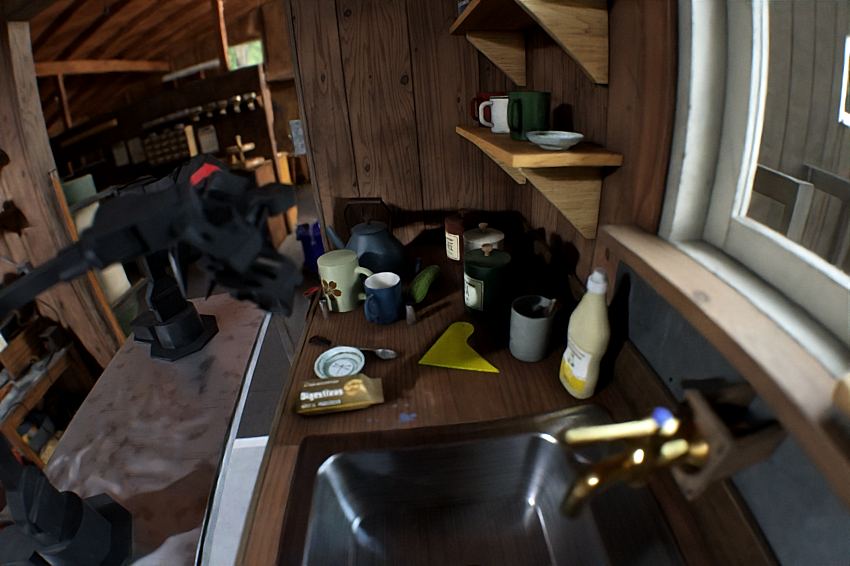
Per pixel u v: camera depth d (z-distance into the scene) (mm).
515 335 643
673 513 358
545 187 584
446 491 568
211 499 487
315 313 863
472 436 521
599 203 601
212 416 640
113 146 3341
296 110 5853
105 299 1387
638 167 447
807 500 186
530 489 566
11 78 739
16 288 220
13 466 271
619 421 508
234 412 661
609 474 253
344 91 969
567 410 539
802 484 197
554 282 835
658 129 385
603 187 582
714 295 306
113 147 3347
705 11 272
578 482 270
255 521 411
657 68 353
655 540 333
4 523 676
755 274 332
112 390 704
